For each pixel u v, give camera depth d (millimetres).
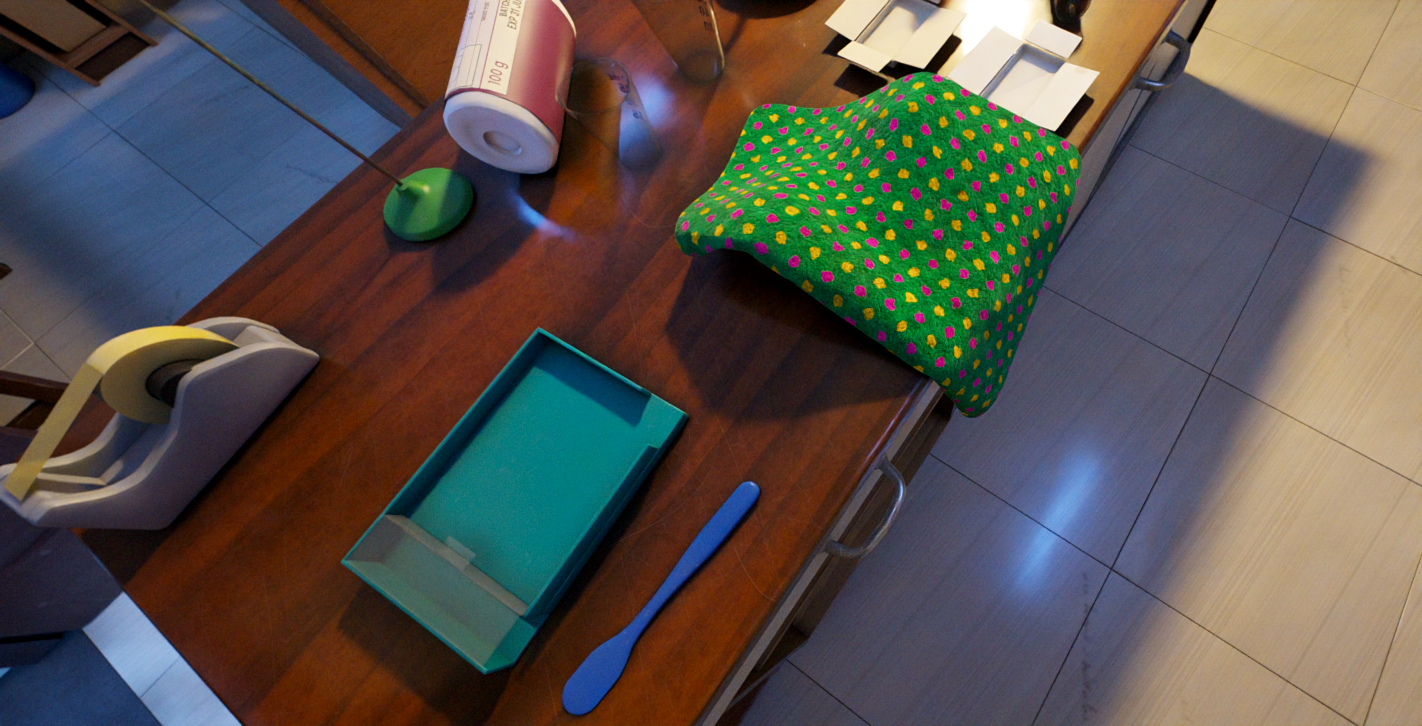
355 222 416
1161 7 458
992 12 464
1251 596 1138
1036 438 1270
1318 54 1627
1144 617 1133
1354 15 1674
